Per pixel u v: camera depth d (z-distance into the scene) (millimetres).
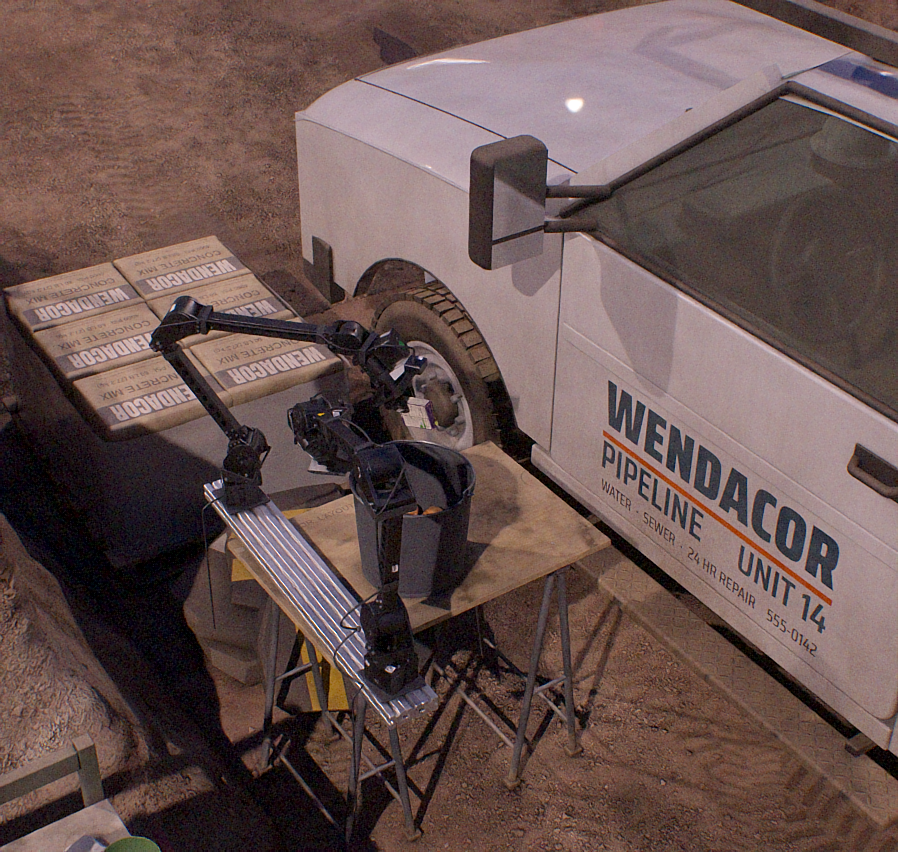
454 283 4478
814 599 3530
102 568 4809
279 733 4221
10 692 3437
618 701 4334
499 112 4510
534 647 3815
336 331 3451
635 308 3752
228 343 4831
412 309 4753
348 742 4194
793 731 3699
